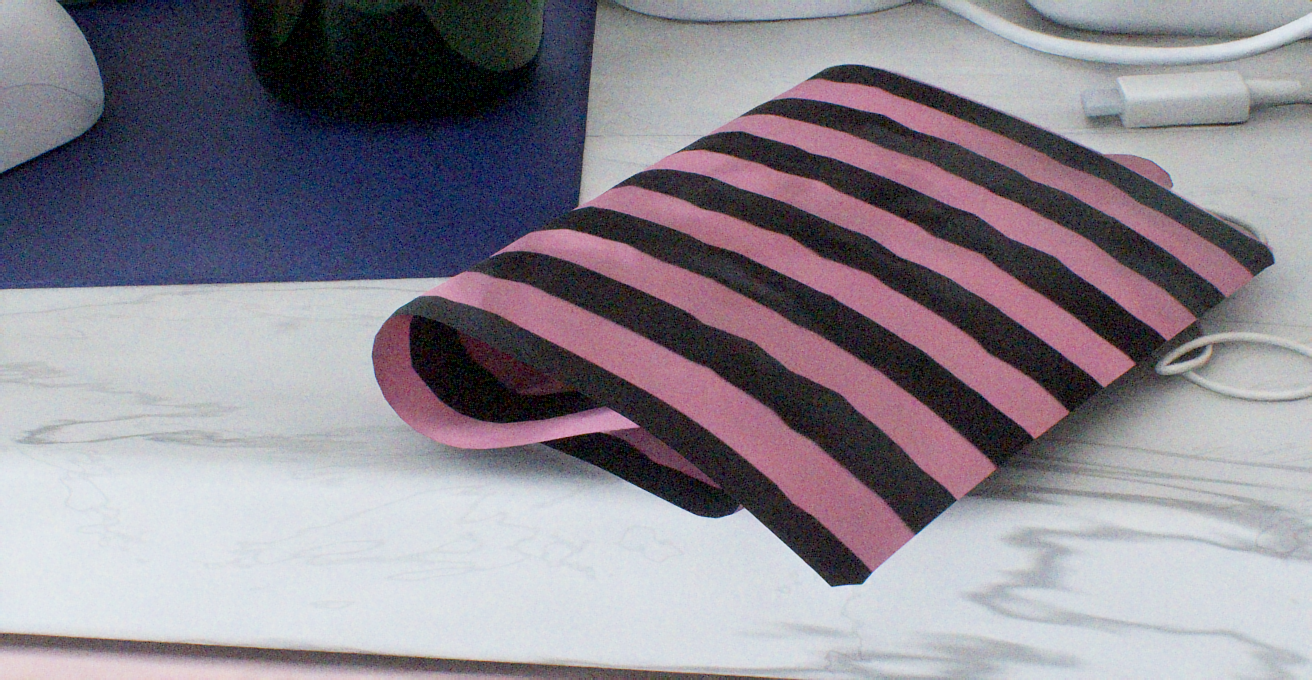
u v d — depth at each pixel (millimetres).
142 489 349
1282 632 330
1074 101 464
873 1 512
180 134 462
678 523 338
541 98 472
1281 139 444
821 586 338
